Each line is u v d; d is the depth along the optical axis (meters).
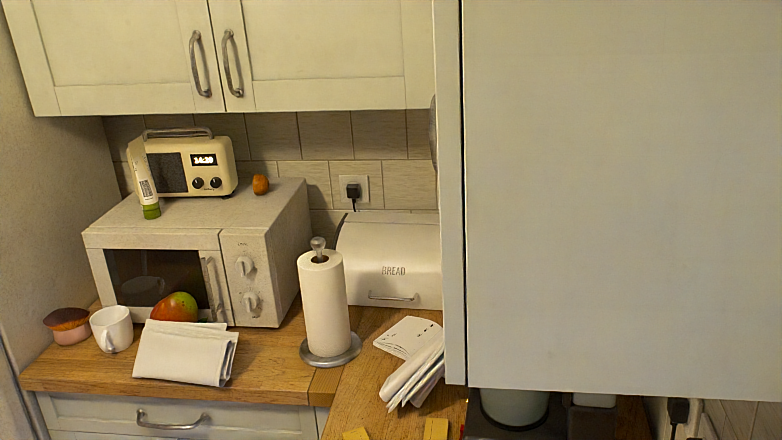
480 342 0.547
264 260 1.516
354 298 1.674
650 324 0.516
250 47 1.405
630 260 0.496
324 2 1.342
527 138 0.469
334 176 1.864
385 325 1.598
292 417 1.477
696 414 0.935
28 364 1.546
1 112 1.458
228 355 1.412
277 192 1.713
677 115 0.447
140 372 1.447
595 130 0.460
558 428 1.191
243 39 1.392
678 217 0.477
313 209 1.919
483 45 0.447
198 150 1.627
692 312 0.506
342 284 1.431
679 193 0.469
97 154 1.809
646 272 0.498
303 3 1.350
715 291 0.496
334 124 1.799
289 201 1.665
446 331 0.549
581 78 0.446
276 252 1.568
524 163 0.477
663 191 0.470
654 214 0.478
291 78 1.420
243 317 1.593
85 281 1.759
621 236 0.489
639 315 0.514
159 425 1.480
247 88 1.436
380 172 1.837
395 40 1.353
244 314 1.589
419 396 1.271
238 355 1.523
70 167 1.695
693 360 0.524
